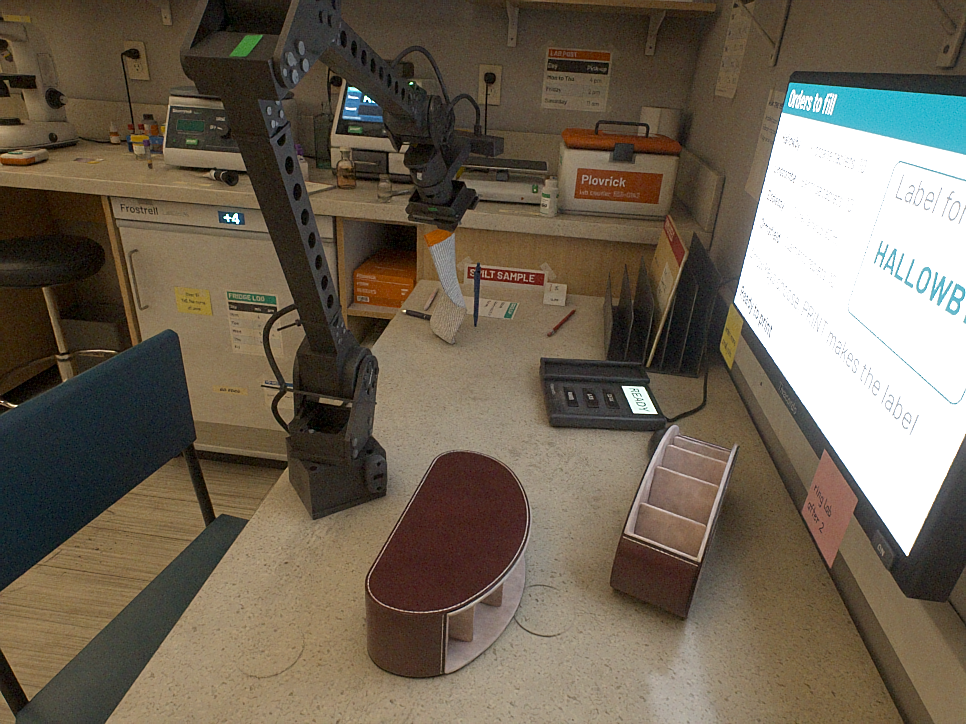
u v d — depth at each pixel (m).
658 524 0.635
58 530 0.796
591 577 0.673
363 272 1.651
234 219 1.571
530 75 1.896
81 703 0.775
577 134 1.448
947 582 0.402
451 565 0.568
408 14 1.867
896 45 0.697
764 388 0.906
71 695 0.783
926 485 0.401
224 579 0.641
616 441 0.921
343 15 1.891
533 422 0.956
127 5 1.958
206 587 0.630
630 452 0.897
